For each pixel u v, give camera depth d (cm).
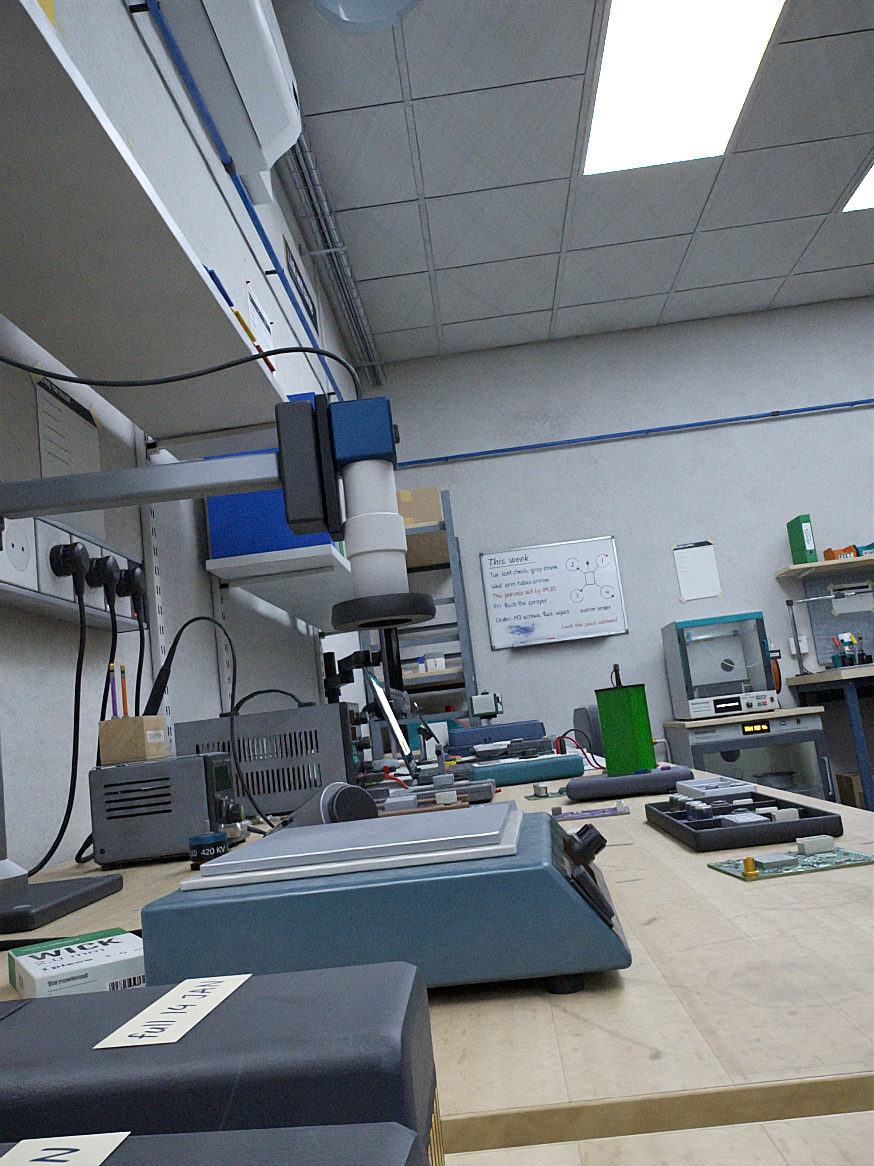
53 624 117.7
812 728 437.6
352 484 75.6
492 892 34.6
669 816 72.1
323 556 178.4
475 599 513.4
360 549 74.3
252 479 75.9
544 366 529.3
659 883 53.6
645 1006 32.2
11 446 112.8
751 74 321.8
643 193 390.4
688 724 438.3
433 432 527.9
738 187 394.8
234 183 244.7
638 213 405.8
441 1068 28.7
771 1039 27.8
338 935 35.1
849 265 482.7
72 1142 10.8
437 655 428.5
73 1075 13.8
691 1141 22.0
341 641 353.0
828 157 380.7
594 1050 28.6
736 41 304.6
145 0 182.9
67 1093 13.7
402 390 532.4
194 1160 10.0
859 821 67.5
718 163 375.2
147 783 96.5
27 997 42.7
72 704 120.1
